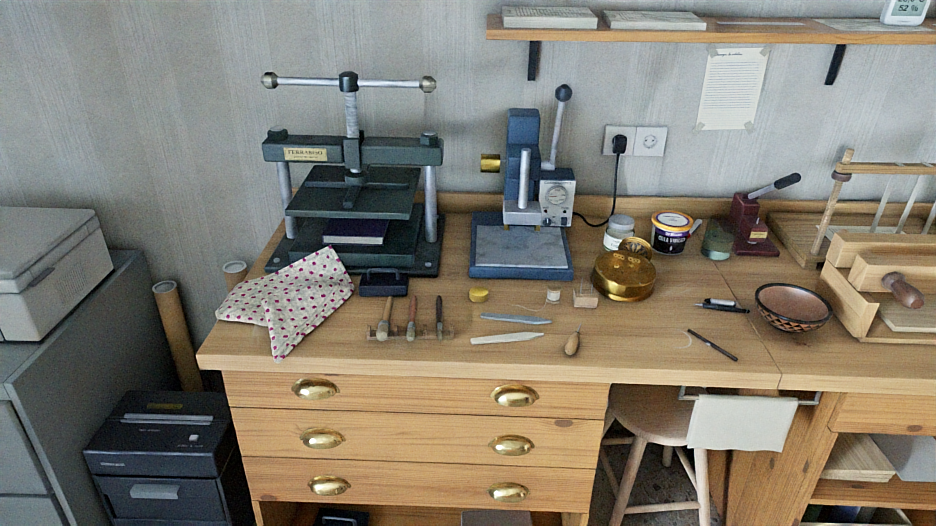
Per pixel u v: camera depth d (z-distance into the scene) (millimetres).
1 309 1459
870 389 1213
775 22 1445
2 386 1404
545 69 1607
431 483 1460
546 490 1457
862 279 1258
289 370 1247
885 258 1262
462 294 1427
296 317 1322
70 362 1594
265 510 1568
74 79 1669
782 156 1702
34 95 1696
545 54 1588
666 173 1739
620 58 1586
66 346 1577
